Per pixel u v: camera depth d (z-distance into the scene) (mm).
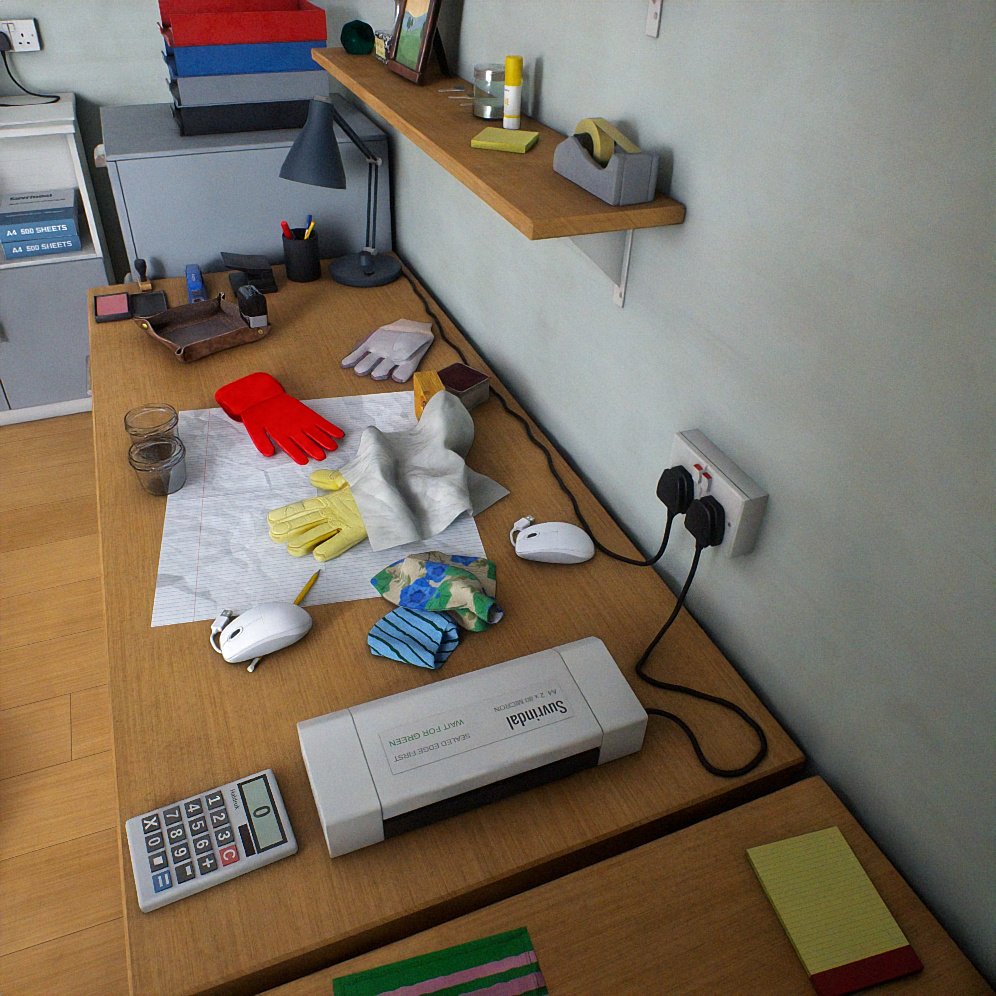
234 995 750
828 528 857
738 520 943
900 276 706
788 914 782
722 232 916
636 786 897
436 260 1862
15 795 1662
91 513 2383
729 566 1040
